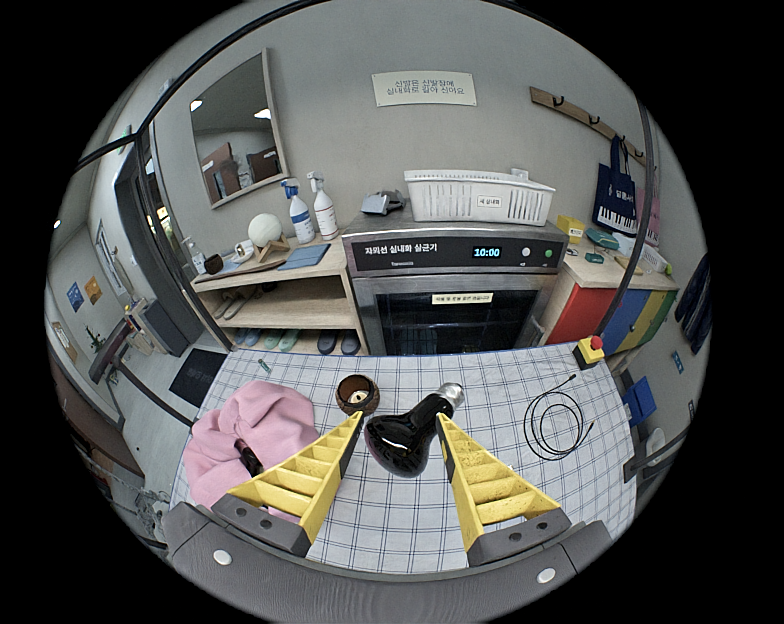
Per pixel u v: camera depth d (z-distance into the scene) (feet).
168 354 5.333
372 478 0.943
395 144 1.815
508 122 1.360
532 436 0.916
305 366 1.671
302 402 1.316
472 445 0.309
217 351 5.229
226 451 0.836
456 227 1.242
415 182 1.167
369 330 1.969
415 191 1.212
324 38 0.779
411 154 1.875
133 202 2.416
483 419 1.117
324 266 1.758
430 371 1.486
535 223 1.198
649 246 1.165
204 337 5.859
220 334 1.734
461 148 1.731
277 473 0.222
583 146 1.130
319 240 2.329
